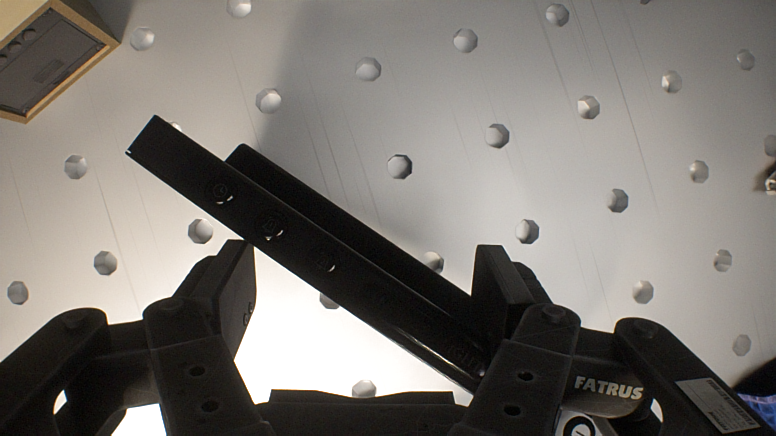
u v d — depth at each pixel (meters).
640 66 0.259
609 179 0.259
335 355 0.253
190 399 0.072
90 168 0.246
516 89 0.256
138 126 0.247
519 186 0.257
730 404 0.080
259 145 0.250
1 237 0.244
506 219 0.256
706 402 0.081
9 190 0.244
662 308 0.261
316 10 0.250
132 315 0.248
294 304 0.252
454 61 0.254
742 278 0.264
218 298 0.113
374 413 0.080
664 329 0.103
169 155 0.134
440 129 0.254
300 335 0.252
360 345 0.254
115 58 0.246
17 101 0.225
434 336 0.128
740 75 0.262
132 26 0.246
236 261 0.130
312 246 0.132
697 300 0.262
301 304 0.252
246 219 0.132
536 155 0.257
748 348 0.266
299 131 0.251
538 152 0.257
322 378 0.253
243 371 0.251
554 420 0.073
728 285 0.263
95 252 0.246
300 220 0.133
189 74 0.248
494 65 0.255
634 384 0.100
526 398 0.075
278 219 0.131
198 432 0.066
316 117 0.251
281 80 0.250
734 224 0.263
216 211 0.132
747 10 0.262
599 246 0.259
